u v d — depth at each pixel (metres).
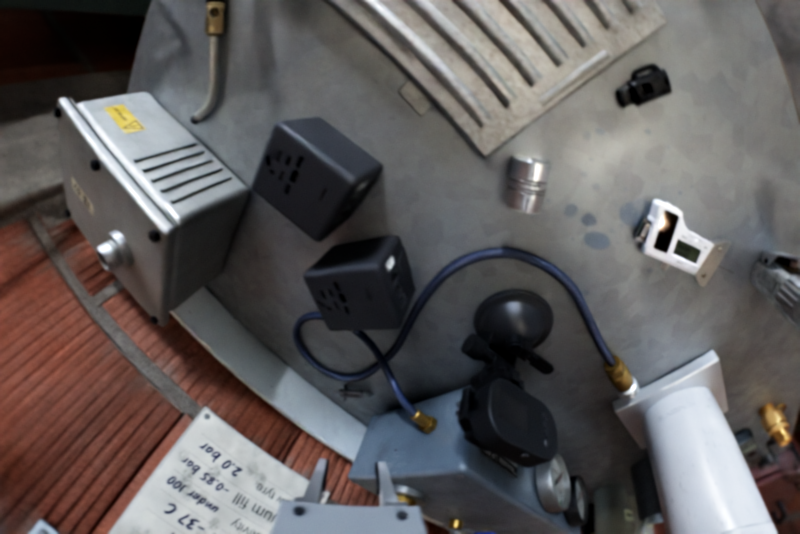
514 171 0.156
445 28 0.127
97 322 0.244
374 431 0.329
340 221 0.200
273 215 0.247
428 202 0.203
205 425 0.280
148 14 0.160
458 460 0.209
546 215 0.182
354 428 0.390
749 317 0.156
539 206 0.161
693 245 0.145
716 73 0.093
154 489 0.199
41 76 0.244
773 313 0.143
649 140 0.133
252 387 0.323
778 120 0.085
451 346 0.270
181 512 0.204
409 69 0.148
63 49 0.290
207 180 0.204
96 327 0.237
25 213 0.197
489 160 0.175
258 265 0.287
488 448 0.149
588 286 0.199
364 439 0.329
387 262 0.195
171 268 0.188
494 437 0.144
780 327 0.144
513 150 0.167
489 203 0.191
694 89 0.105
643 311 0.193
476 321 0.239
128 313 0.277
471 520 0.278
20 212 0.191
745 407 0.199
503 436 0.141
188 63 0.184
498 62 0.132
